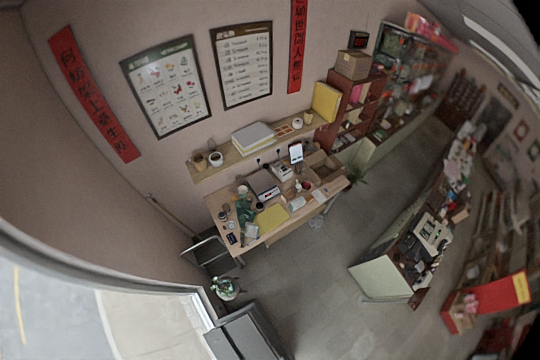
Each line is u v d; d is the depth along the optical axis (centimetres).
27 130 28.2
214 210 172.5
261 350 80.9
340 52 118.6
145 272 79.8
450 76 301.4
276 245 231.3
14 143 21.5
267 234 156.4
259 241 153.2
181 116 105.1
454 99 314.6
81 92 56.7
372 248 203.3
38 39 23.2
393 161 300.8
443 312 125.3
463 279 139.1
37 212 28.1
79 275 40.0
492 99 285.1
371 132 220.1
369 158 228.8
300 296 191.0
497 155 225.2
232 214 169.3
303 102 155.1
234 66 98.0
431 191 154.7
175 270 121.3
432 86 311.1
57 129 47.6
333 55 126.8
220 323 123.6
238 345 83.3
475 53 169.1
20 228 19.3
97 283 47.2
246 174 192.8
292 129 148.8
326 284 196.1
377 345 135.7
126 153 97.7
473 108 259.0
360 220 241.0
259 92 122.8
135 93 77.1
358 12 97.4
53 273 29.2
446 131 361.1
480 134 260.4
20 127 24.4
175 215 177.7
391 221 233.7
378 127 226.5
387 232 197.9
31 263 21.3
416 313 146.2
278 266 215.2
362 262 176.8
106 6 37.2
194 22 67.0
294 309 182.3
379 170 290.3
